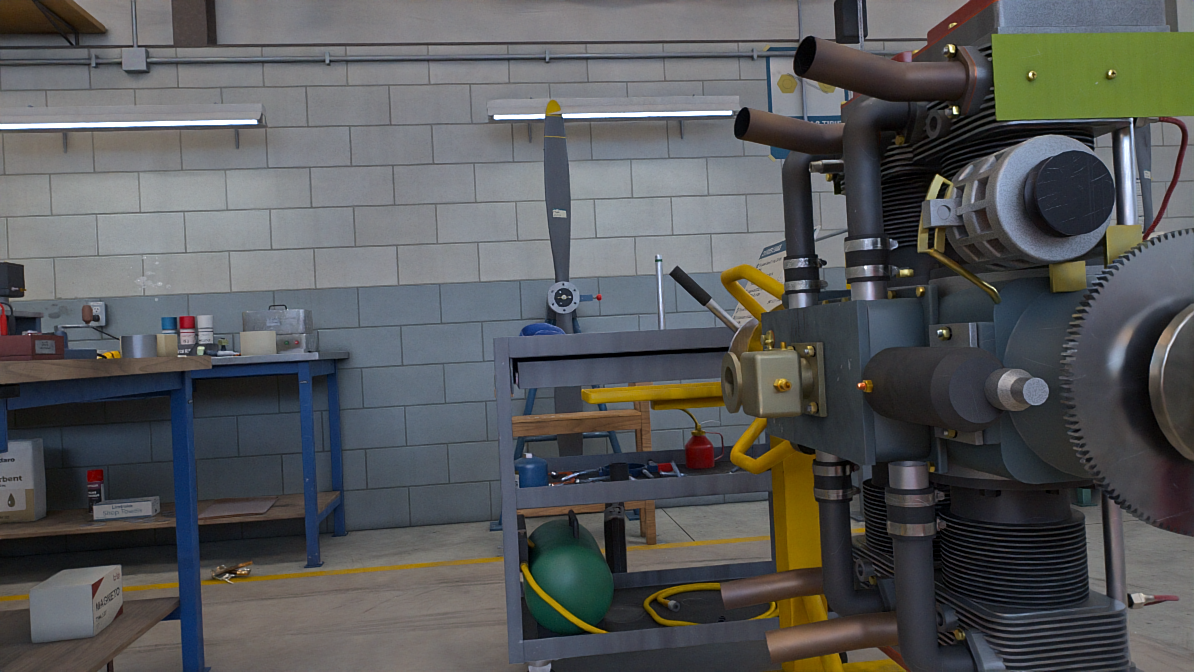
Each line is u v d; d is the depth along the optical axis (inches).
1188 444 26.61
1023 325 32.88
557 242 152.40
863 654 88.26
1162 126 183.97
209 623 109.92
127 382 78.28
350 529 162.82
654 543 140.00
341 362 163.06
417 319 164.85
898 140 39.84
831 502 44.38
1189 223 184.39
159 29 165.66
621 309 169.56
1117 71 34.38
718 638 79.05
